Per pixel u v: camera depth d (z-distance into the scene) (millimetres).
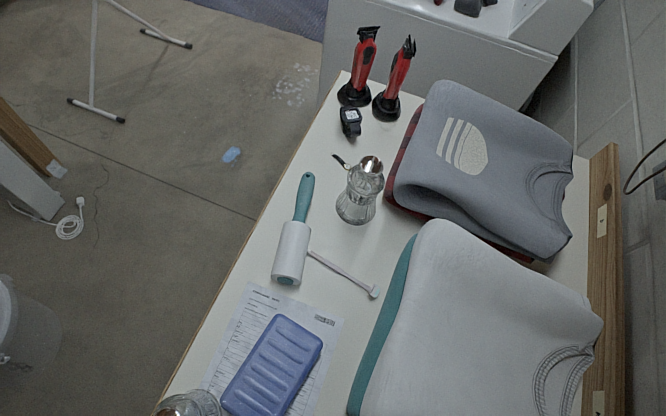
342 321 601
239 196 1727
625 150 747
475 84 1138
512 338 497
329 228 682
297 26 2365
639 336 543
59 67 2067
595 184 749
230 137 1891
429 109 699
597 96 940
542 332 505
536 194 676
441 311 482
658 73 725
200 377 546
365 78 780
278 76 2131
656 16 800
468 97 702
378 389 411
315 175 737
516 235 602
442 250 498
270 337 549
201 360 558
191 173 1771
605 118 866
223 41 2254
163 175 1756
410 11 1029
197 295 1491
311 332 590
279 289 621
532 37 952
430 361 434
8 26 2221
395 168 701
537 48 971
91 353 1354
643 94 751
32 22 2251
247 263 639
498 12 1045
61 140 1818
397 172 641
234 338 577
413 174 607
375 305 618
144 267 1532
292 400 539
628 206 677
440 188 599
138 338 1394
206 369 552
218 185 1749
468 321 493
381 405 399
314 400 541
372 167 572
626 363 547
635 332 553
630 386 524
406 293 473
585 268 676
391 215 704
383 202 717
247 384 515
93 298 1454
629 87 811
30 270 1489
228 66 2147
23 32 2200
